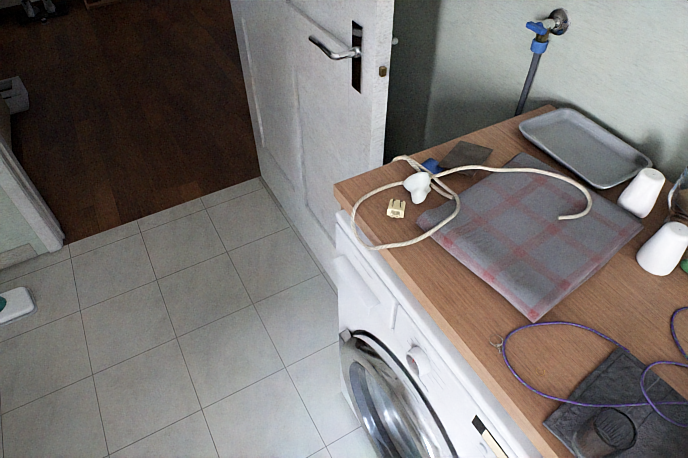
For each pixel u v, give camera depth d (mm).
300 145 1523
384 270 756
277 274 1811
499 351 597
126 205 2088
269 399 1462
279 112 1622
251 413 1430
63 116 2611
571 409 540
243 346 1593
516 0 1026
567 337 612
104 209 2070
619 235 715
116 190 2160
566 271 666
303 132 1472
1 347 1584
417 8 1347
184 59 3082
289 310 1695
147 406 1443
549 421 531
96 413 1426
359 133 1076
